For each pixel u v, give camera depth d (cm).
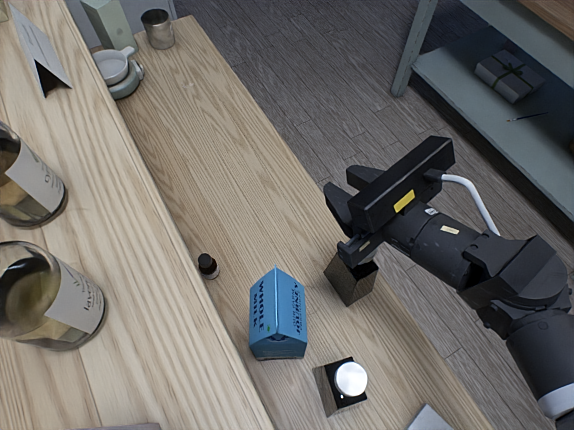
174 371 22.1
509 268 29.4
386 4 246.5
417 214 37.1
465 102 175.4
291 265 72.8
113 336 23.0
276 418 60.4
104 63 92.9
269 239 75.4
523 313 29.6
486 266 31.1
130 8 148.2
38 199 24.6
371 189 34.3
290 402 61.5
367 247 39.0
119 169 28.9
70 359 22.4
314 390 62.4
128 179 28.5
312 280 71.5
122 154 29.6
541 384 26.7
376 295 70.3
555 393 25.7
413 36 174.4
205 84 95.8
